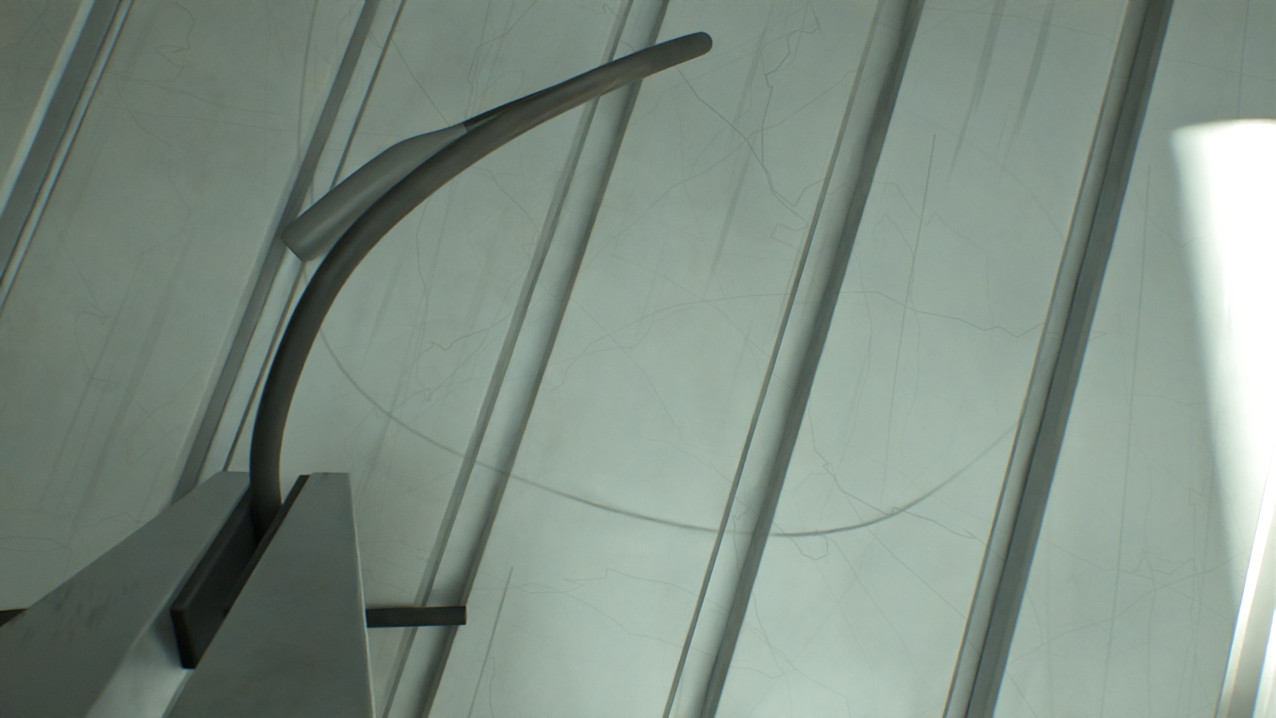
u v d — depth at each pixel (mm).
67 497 225
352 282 235
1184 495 239
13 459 225
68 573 223
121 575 129
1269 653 235
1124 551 236
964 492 236
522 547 229
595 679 226
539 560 229
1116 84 265
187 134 238
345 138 252
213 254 234
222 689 110
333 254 138
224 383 236
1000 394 240
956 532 234
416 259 237
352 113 253
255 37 242
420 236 238
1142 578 235
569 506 231
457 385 233
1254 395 243
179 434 228
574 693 225
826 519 233
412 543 228
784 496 234
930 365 240
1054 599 234
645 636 227
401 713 234
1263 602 242
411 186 139
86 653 116
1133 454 239
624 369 236
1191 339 244
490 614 226
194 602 128
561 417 233
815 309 252
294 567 132
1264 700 233
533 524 230
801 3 251
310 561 133
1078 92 252
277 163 238
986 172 247
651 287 239
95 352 230
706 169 244
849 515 234
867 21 251
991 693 231
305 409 230
